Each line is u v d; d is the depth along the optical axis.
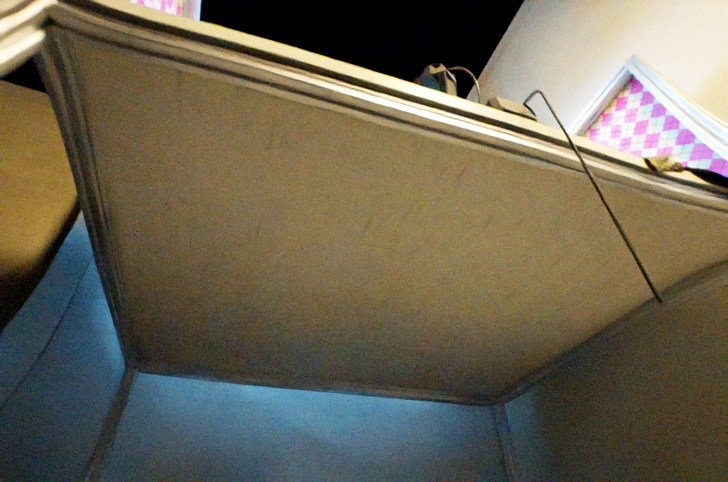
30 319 1.488
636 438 1.243
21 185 2.253
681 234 0.887
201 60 0.531
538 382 1.481
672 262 0.970
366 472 1.539
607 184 0.718
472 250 0.913
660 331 1.230
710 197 0.760
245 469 1.413
